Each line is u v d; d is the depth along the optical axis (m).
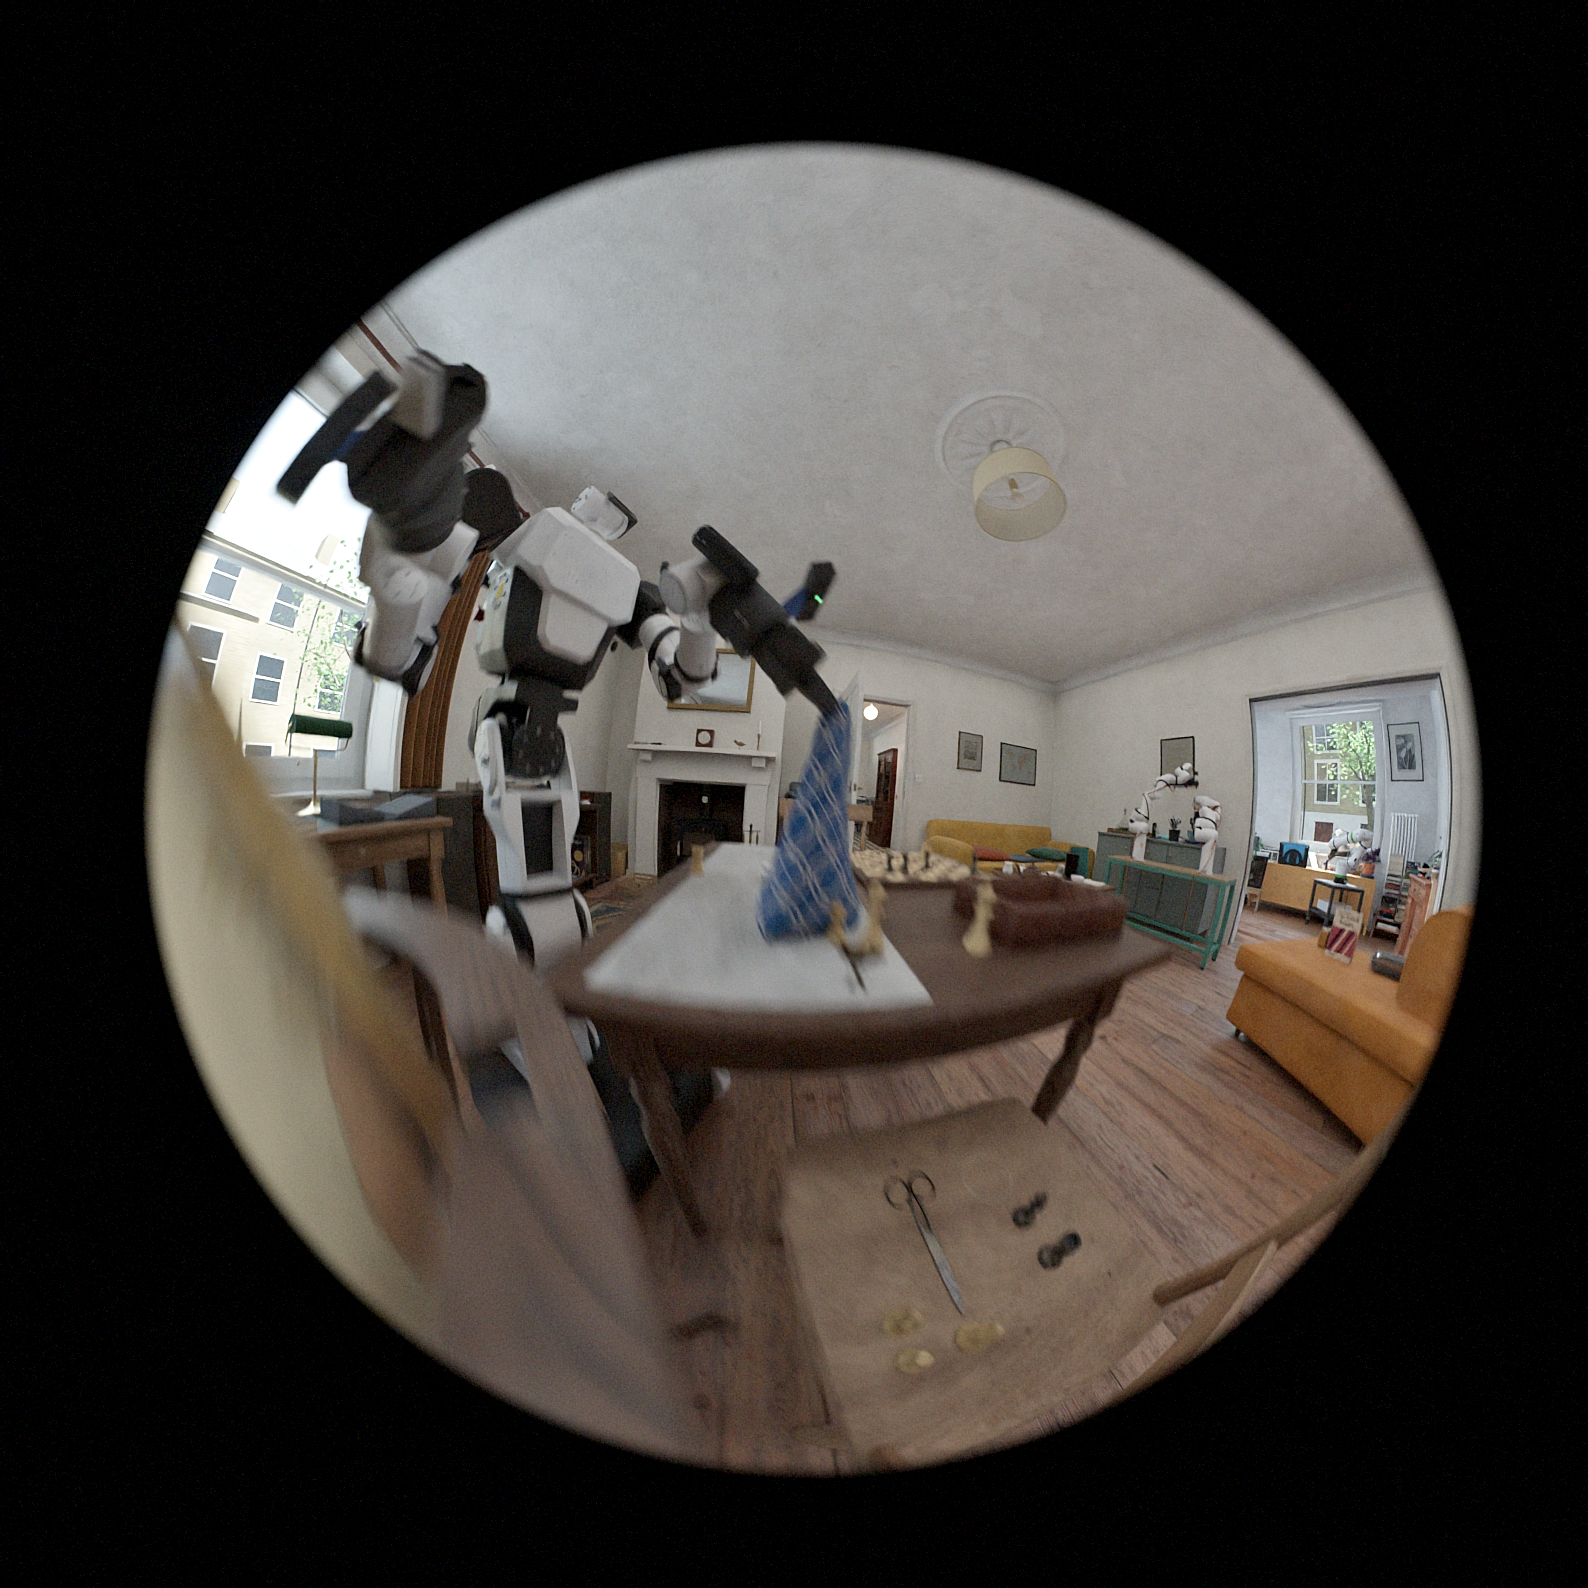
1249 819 1.119
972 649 2.992
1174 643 1.628
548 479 0.897
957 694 3.277
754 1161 0.494
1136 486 0.647
